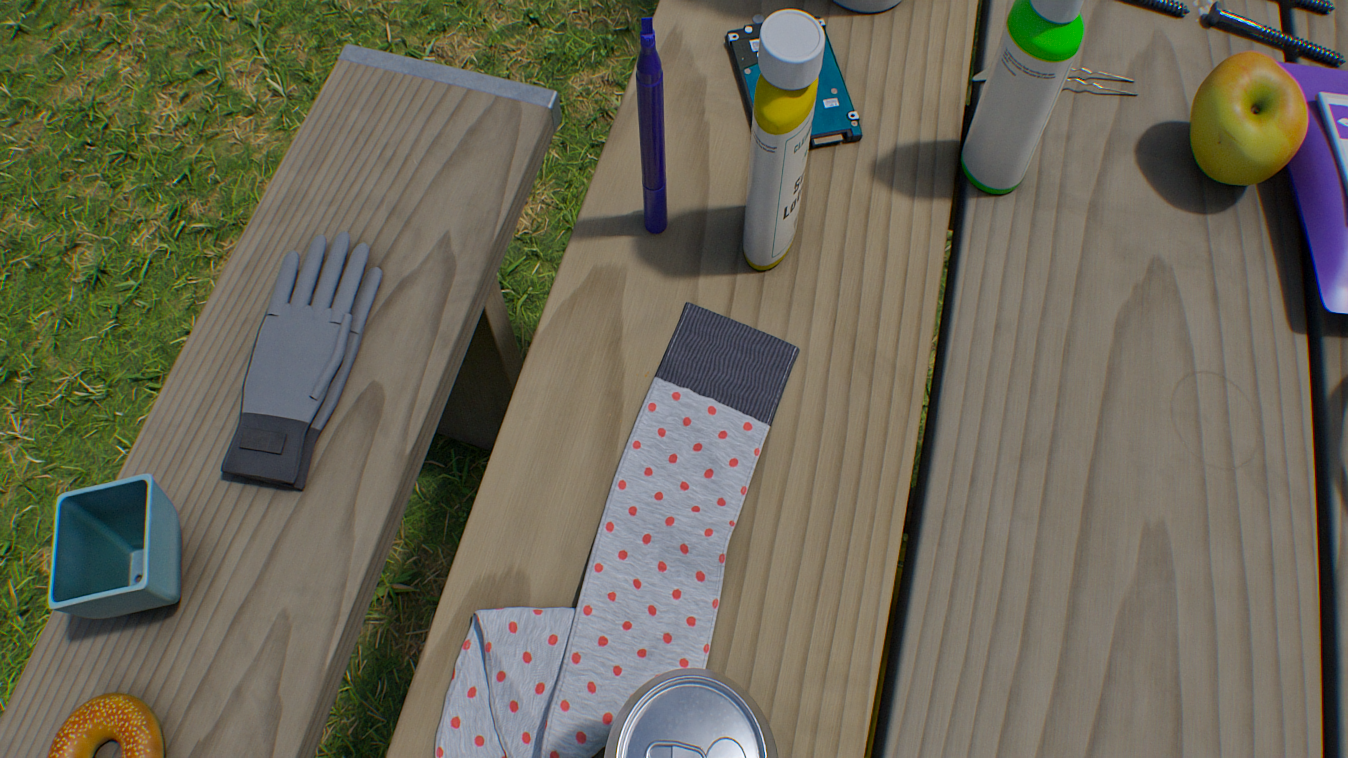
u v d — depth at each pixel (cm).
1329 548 44.6
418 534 123.3
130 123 156.0
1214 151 50.6
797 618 43.4
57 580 65.6
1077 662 42.2
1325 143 50.6
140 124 155.8
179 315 138.6
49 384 133.8
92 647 71.9
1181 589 43.6
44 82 161.2
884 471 46.5
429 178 91.6
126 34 165.8
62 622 72.8
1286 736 40.4
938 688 41.9
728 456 46.5
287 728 69.3
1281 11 62.3
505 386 108.1
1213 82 50.2
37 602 119.4
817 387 48.5
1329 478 46.1
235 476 78.2
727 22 59.9
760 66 41.1
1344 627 42.5
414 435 79.7
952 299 51.0
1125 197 53.7
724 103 56.8
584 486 46.3
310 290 83.9
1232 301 50.5
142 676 70.9
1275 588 43.4
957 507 45.6
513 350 105.6
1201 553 44.3
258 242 88.7
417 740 41.2
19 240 145.5
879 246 52.2
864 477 46.3
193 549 75.4
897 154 55.0
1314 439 48.2
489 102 95.7
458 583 44.3
